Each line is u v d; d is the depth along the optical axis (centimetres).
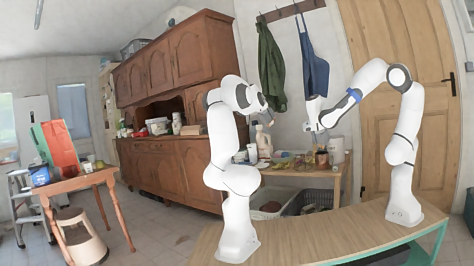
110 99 313.8
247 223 83.6
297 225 93.7
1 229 139.2
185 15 189.7
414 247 70.7
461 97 82.0
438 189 99.1
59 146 119.0
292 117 173.1
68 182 108.2
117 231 177.0
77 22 211.2
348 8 127.0
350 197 147.9
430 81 98.4
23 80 238.2
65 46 265.2
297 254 71.7
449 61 85.0
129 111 282.3
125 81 267.2
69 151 123.7
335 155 119.4
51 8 156.9
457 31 75.0
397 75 61.4
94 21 226.2
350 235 73.4
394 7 104.0
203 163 174.7
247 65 192.4
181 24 181.7
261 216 144.7
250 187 76.5
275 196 187.2
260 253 77.6
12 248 111.1
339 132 149.5
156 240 161.6
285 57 168.2
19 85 232.5
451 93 87.9
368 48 125.1
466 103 79.3
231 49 191.0
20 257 102.5
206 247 87.4
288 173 123.6
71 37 244.6
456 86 84.3
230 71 186.5
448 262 54.8
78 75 322.7
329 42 142.8
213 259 77.7
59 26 201.0
